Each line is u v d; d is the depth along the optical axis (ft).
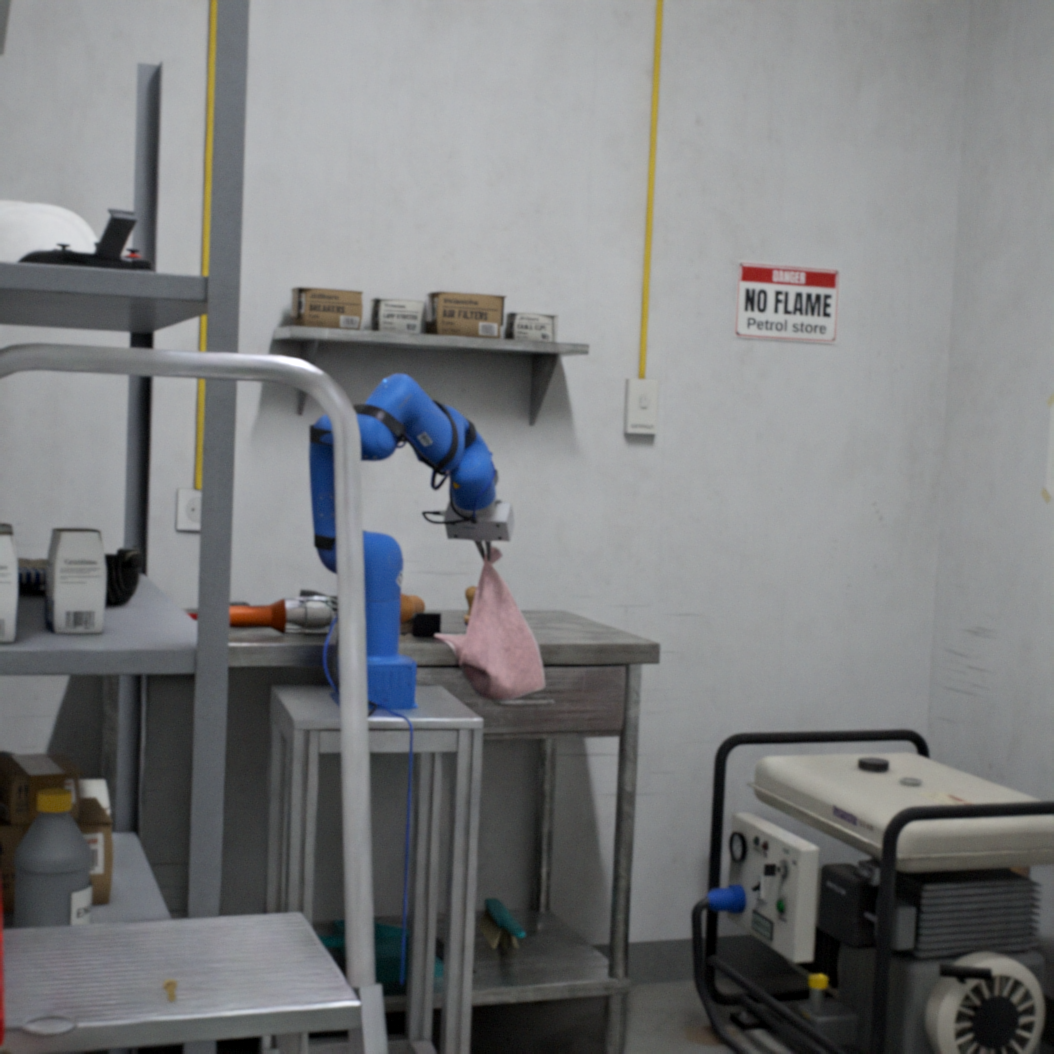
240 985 4.467
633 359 11.912
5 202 7.857
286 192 11.018
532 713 10.037
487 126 11.434
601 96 11.688
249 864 11.267
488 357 11.557
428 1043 9.731
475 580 11.645
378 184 11.215
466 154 11.399
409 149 11.267
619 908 10.384
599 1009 11.734
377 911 11.587
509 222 11.535
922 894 10.001
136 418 8.848
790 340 12.294
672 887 12.320
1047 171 11.648
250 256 10.971
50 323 8.193
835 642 12.619
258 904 11.307
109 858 7.641
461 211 11.417
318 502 9.190
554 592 11.845
